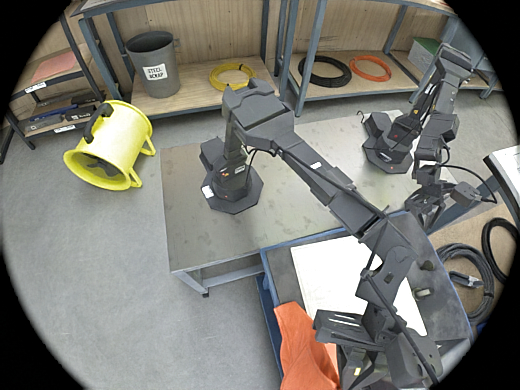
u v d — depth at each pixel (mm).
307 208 766
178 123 1741
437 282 614
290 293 594
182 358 971
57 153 1554
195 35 1683
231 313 1086
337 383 299
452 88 507
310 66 1458
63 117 1551
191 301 1106
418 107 709
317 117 1839
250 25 1725
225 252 678
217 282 968
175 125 1729
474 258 1003
